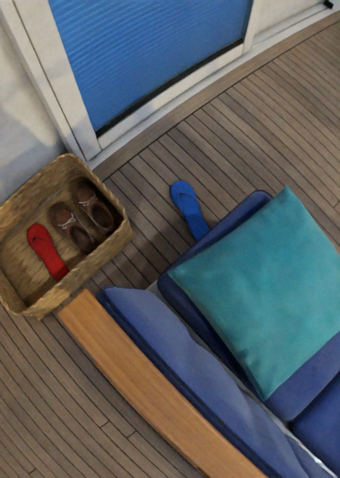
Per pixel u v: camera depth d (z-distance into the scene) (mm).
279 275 763
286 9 1617
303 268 761
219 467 406
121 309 504
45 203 1417
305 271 760
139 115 1455
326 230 1400
